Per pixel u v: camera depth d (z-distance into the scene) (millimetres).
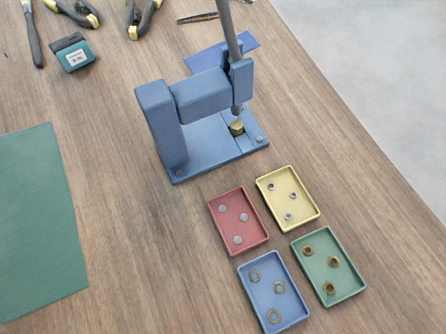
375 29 1940
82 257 648
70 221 679
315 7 2039
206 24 896
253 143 724
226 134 737
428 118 1682
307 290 606
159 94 552
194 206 682
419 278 608
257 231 651
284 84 802
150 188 703
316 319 586
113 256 647
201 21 902
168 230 663
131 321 598
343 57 1870
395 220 653
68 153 748
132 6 904
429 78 1780
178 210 680
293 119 760
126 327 595
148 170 721
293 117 762
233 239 644
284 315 588
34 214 690
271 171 707
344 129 742
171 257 641
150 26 902
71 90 822
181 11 920
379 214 659
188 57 850
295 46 850
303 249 631
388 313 587
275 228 655
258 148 725
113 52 868
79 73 843
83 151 749
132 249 651
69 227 674
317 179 695
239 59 564
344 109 764
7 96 820
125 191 703
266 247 640
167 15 916
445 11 1962
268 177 697
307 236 635
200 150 723
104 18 919
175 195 694
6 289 632
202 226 663
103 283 627
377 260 623
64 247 658
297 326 583
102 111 792
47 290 627
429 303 592
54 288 627
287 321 584
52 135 768
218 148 723
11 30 910
